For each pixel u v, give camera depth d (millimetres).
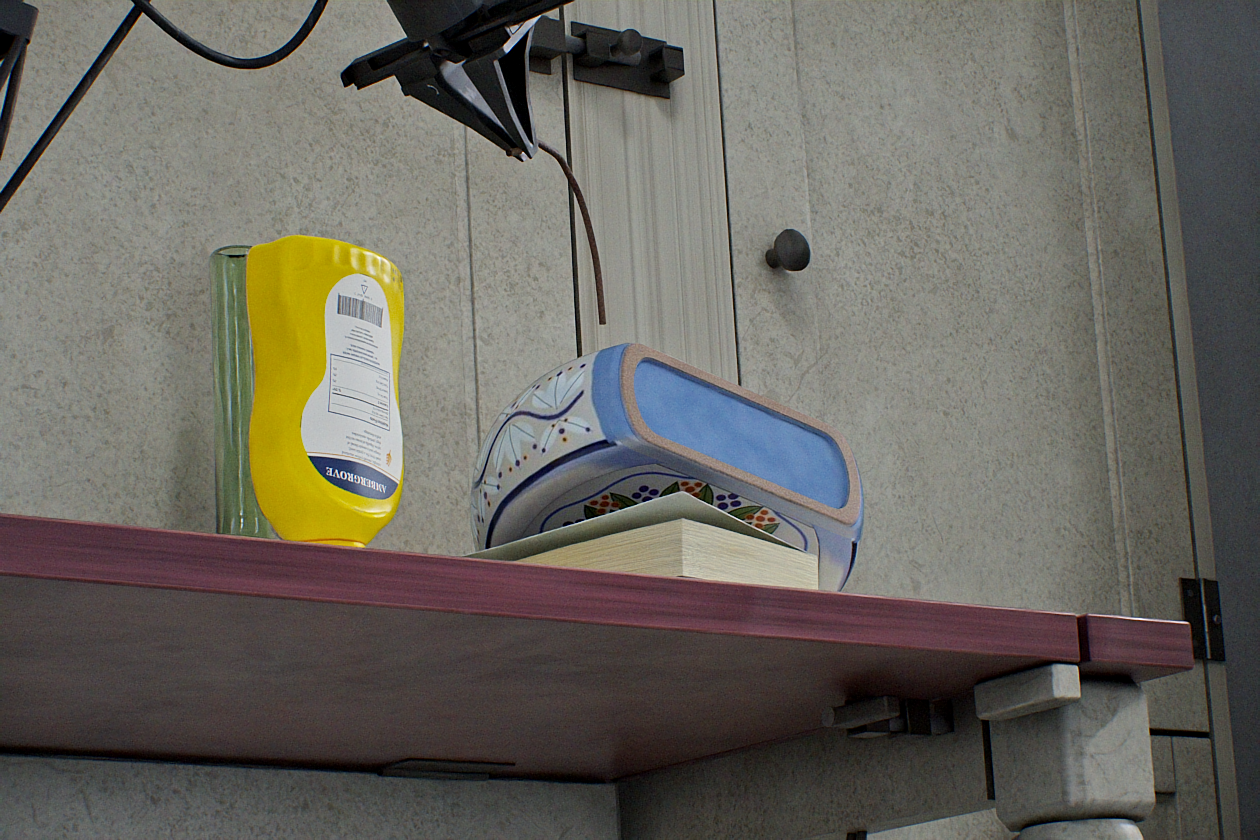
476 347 2158
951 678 1799
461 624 1559
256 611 1500
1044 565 2437
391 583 1511
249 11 2117
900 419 2383
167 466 2000
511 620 1556
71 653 1579
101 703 1726
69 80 2022
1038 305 2499
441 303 2156
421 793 2024
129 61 2052
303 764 1981
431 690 1740
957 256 2459
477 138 2198
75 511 1953
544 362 2187
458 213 2181
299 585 1480
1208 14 3356
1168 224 2603
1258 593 3191
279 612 1505
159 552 1440
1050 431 2475
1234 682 3140
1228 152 3322
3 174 1978
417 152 2173
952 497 2396
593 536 1731
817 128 2402
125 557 1429
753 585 1644
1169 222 2604
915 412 2393
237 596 1464
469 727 1873
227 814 1937
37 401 1955
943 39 2506
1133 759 1817
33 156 1693
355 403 1666
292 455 1635
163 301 2026
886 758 1921
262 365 1665
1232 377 3243
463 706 1798
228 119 2088
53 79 2015
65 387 1969
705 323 2281
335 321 1666
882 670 1759
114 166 2027
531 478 1771
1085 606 2453
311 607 1498
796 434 1837
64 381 1970
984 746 1853
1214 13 3362
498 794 2059
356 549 1504
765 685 1785
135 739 1852
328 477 1643
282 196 2099
